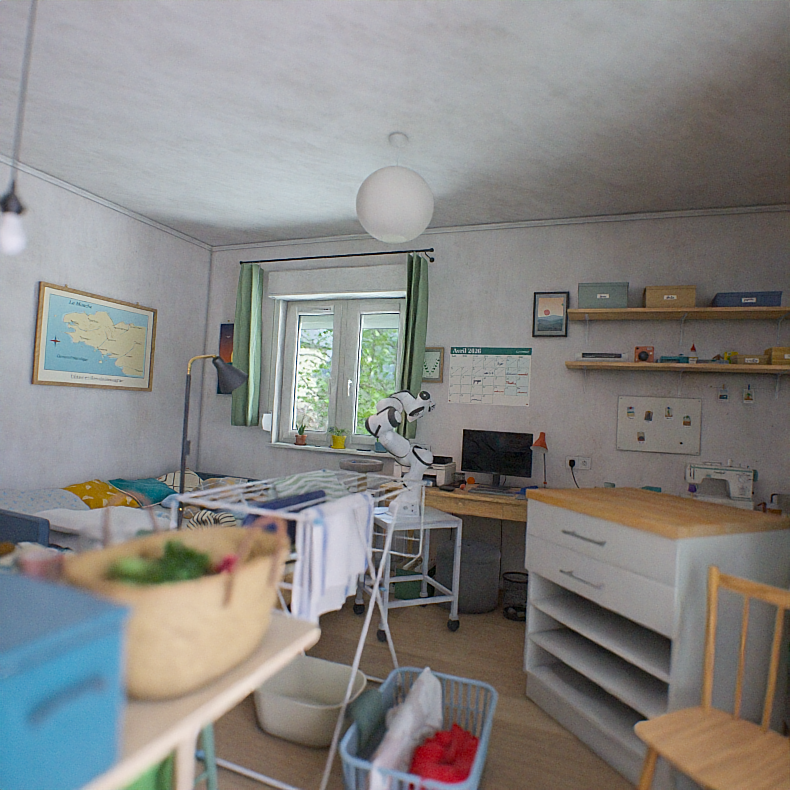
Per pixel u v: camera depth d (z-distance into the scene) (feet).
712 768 3.849
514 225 12.423
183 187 11.345
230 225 13.728
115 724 2.249
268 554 3.907
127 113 8.385
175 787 4.112
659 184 9.929
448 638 9.367
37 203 10.813
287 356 15.052
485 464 11.934
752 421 10.477
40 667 1.923
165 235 14.113
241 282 14.313
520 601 10.294
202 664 2.928
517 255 12.410
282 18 6.120
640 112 7.616
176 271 14.544
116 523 8.900
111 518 8.961
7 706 1.810
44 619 2.124
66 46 6.739
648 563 5.600
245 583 3.133
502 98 7.509
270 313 14.916
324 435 14.409
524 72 6.889
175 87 7.618
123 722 2.597
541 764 6.009
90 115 8.478
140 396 13.572
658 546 5.500
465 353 12.751
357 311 14.222
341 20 6.113
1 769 1.791
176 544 3.243
